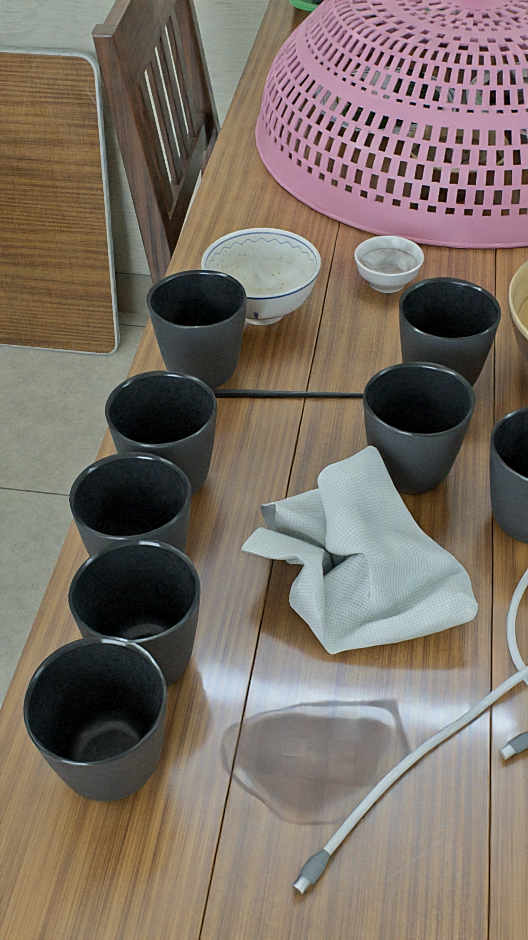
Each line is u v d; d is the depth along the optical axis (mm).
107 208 1989
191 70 1613
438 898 641
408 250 1081
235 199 1199
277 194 1205
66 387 2116
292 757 708
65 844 669
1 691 1622
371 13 1150
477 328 950
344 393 958
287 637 777
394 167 1099
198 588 703
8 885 651
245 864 658
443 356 898
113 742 710
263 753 711
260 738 719
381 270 1086
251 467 900
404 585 780
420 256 1062
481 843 665
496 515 831
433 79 1357
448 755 708
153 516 825
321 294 1070
